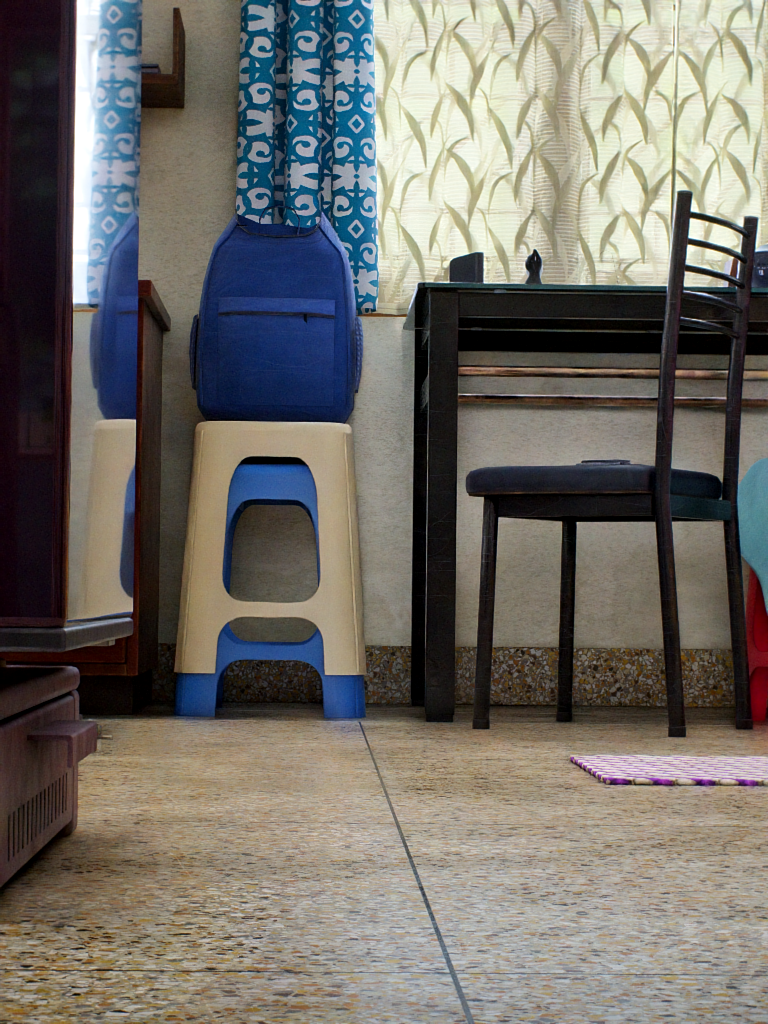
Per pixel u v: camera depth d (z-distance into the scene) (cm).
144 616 433.8
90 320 171.8
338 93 465.1
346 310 434.8
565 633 416.9
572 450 479.9
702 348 473.2
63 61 159.0
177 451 477.6
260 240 434.3
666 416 377.1
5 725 166.2
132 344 211.7
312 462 423.8
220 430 423.9
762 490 415.3
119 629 201.5
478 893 176.4
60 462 158.1
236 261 433.0
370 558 478.0
